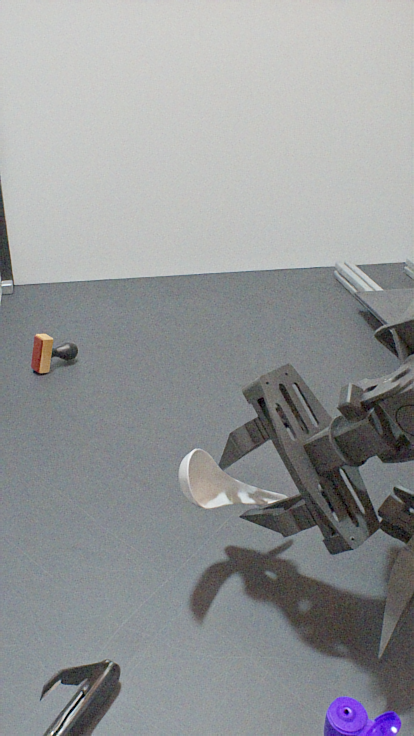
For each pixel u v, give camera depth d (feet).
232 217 3.848
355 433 1.503
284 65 3.485
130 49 3.289
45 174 3.503
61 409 2.643
